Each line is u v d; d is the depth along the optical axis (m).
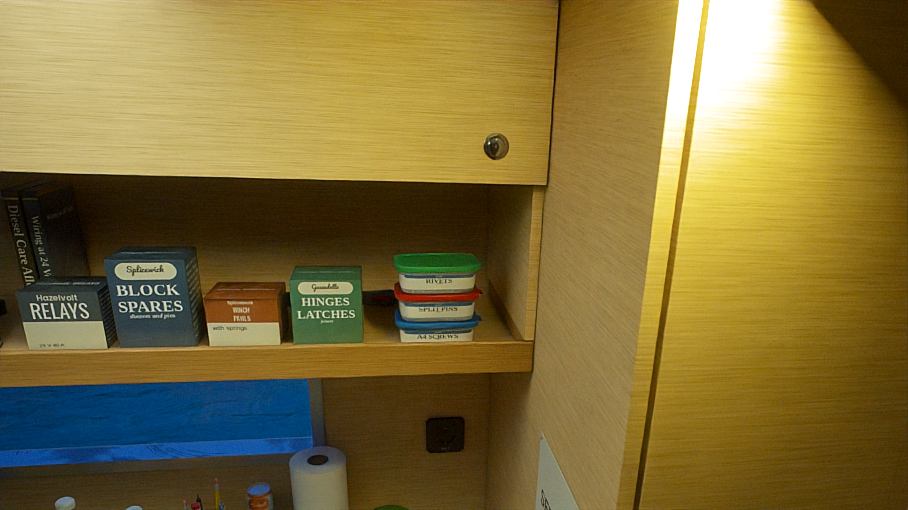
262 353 0.937
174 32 0.757
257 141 0.817
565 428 0.857
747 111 0.546
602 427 0.711
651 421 0.645
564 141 0.827
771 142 0.560
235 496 1.432
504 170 0.890
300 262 1.273
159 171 0.808
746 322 0.622
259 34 0.775
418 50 0.814
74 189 1.150
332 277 1.012
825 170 0.580
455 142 0.864
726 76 0.532
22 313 0.943
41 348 0.966
